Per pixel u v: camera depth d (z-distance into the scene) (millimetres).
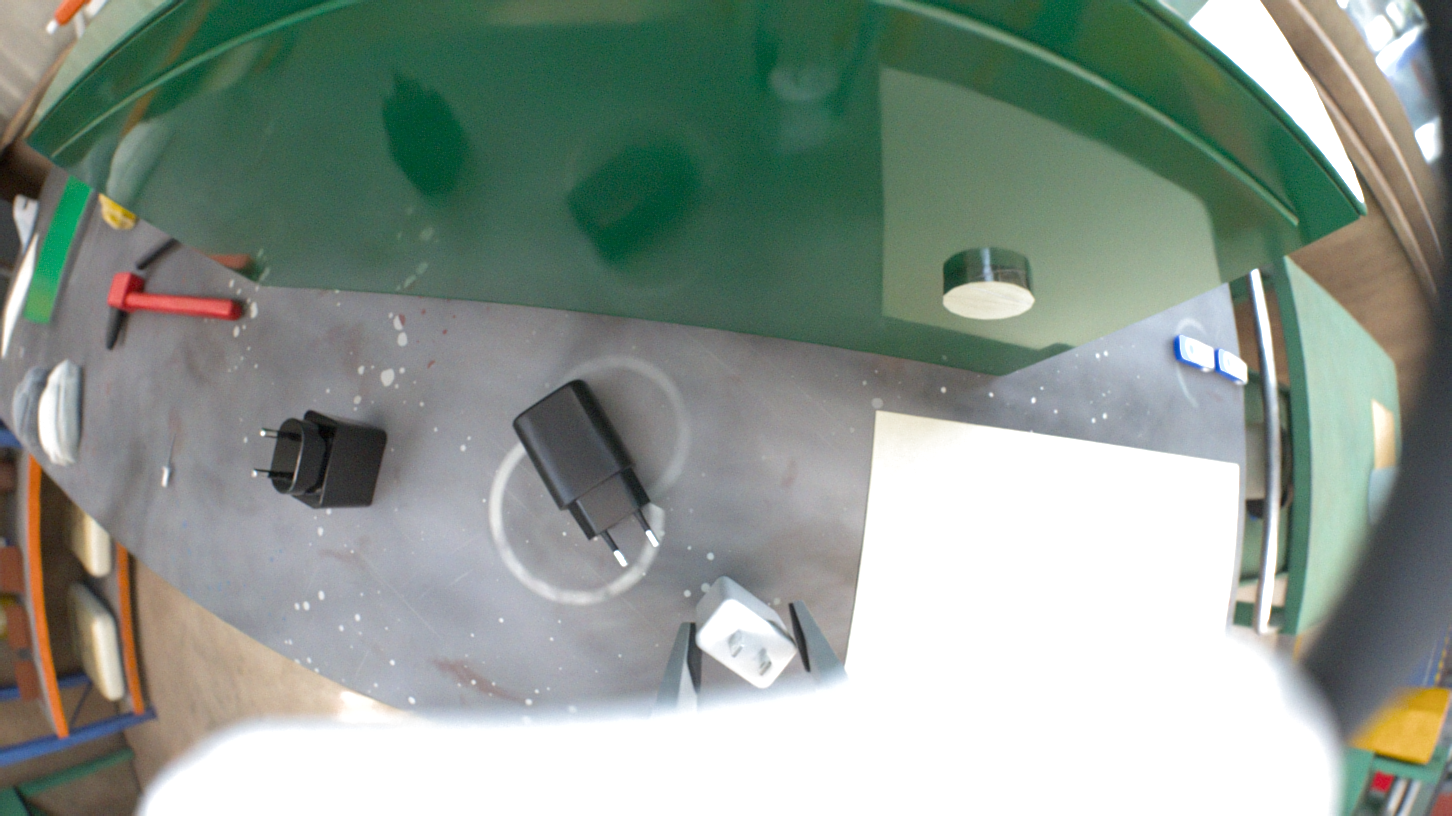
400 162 114
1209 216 79
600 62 80
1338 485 286
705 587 234
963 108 79
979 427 254
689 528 239
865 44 69
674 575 235
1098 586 243
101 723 482
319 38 63
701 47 76
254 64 63
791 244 148
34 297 200
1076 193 92
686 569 235
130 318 232
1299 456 307
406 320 247
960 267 142
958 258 137
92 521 687
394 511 230
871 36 67
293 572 218
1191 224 85
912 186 108
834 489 246
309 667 209
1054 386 263
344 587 220
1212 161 63
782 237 144
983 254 131
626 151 110
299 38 61
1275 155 53
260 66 64
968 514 246
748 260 163
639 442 244
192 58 55
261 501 223
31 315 196
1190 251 95
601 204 136
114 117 54
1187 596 244
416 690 214
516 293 221
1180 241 93
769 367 254
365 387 240
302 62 68
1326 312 327
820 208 125
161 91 56
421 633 220
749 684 227
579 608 229
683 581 234
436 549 229
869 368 257
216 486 221
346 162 111
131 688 694
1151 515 252
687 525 239
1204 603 244
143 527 206
